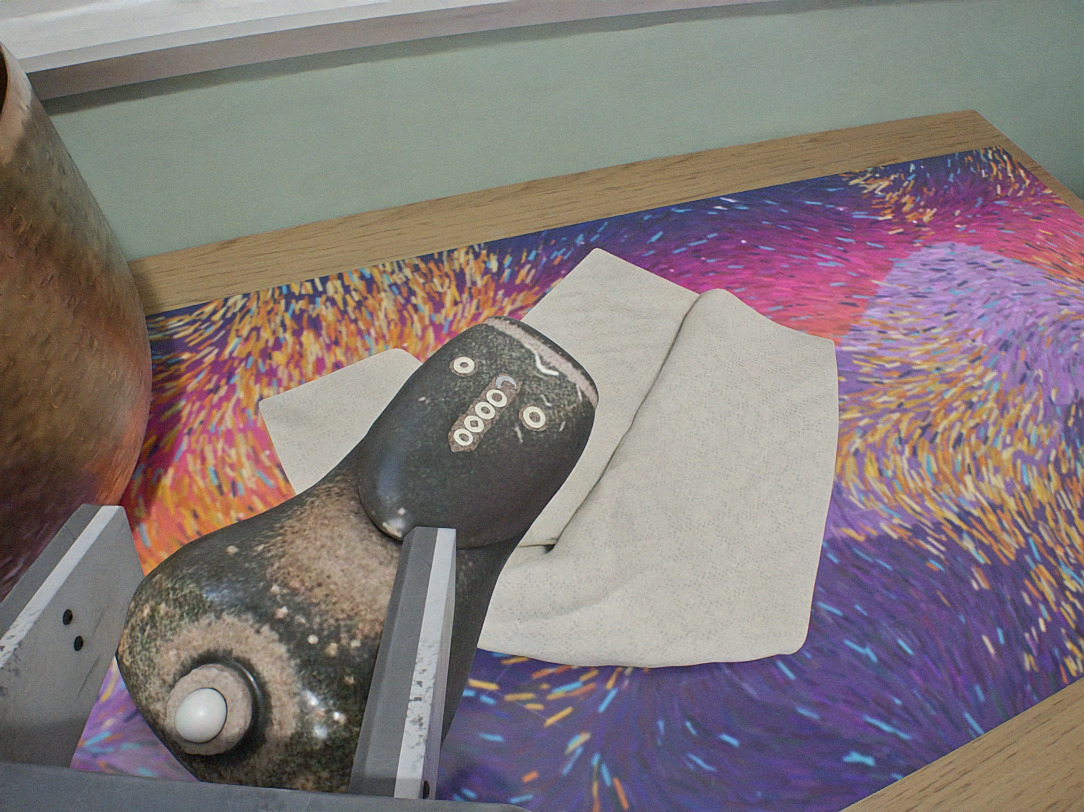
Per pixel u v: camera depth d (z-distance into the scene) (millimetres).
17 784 81
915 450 446
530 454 171
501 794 322
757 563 389
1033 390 482
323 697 136
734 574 380
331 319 475
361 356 459
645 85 555
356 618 147
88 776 83
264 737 136
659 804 323
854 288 526
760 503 410
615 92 550
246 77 445
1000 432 459
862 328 503
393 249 520
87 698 132
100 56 381
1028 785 337
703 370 441
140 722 327
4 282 241
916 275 540
